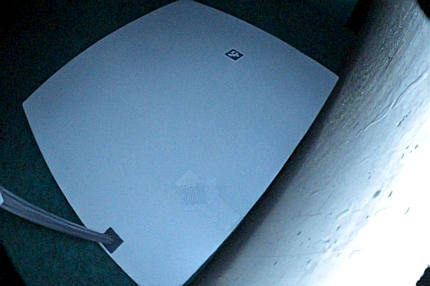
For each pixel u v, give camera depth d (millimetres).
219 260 864
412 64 161
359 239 114
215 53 948
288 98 855
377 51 423
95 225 555
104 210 583
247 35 1048
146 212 599
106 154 671
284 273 190
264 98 841
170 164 679
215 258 1132
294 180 618
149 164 672
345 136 346
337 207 193
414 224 68
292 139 763
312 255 166
